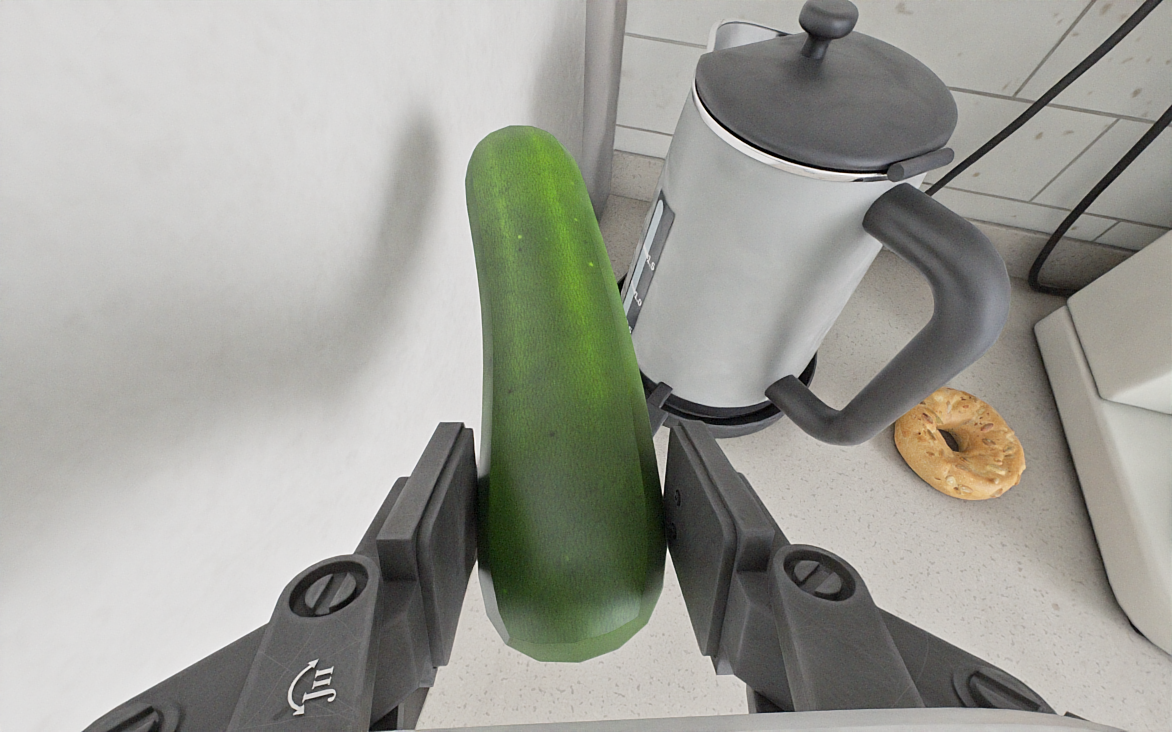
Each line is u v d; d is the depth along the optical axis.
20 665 0.085
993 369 0.391
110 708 0.104
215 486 0.118
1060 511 0.330
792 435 0.353
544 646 0.084
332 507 0.172
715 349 0.277
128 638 0.105
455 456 0.088
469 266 0.242
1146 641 0.289
